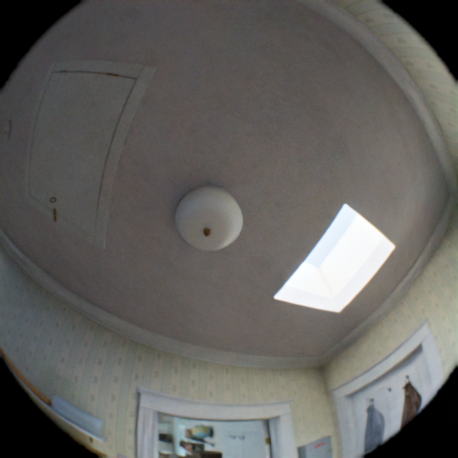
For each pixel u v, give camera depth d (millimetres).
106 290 1007
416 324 817
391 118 582
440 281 741
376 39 318
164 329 1187
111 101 535
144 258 888
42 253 876
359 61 465
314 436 719
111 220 787
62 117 514
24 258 879
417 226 883
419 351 655
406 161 679
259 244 870
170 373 1044
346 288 1228
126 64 465
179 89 561
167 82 543
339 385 1155
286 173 726
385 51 347
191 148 670
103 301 1063
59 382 446
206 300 1032
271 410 985
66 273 953
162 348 1190
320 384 1343
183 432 2373
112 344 995
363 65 472
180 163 694
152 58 482
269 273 953
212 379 1139
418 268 1028
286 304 1082
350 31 370
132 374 887
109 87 503
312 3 310
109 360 875
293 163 707
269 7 369
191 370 1142
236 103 599
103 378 728
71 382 525
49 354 561
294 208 795
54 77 382
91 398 530
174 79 540
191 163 696
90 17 235
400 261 1019
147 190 734
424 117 513
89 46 368
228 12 391
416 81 351
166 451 1779
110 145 623
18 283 710
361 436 430
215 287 984
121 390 731
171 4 337
